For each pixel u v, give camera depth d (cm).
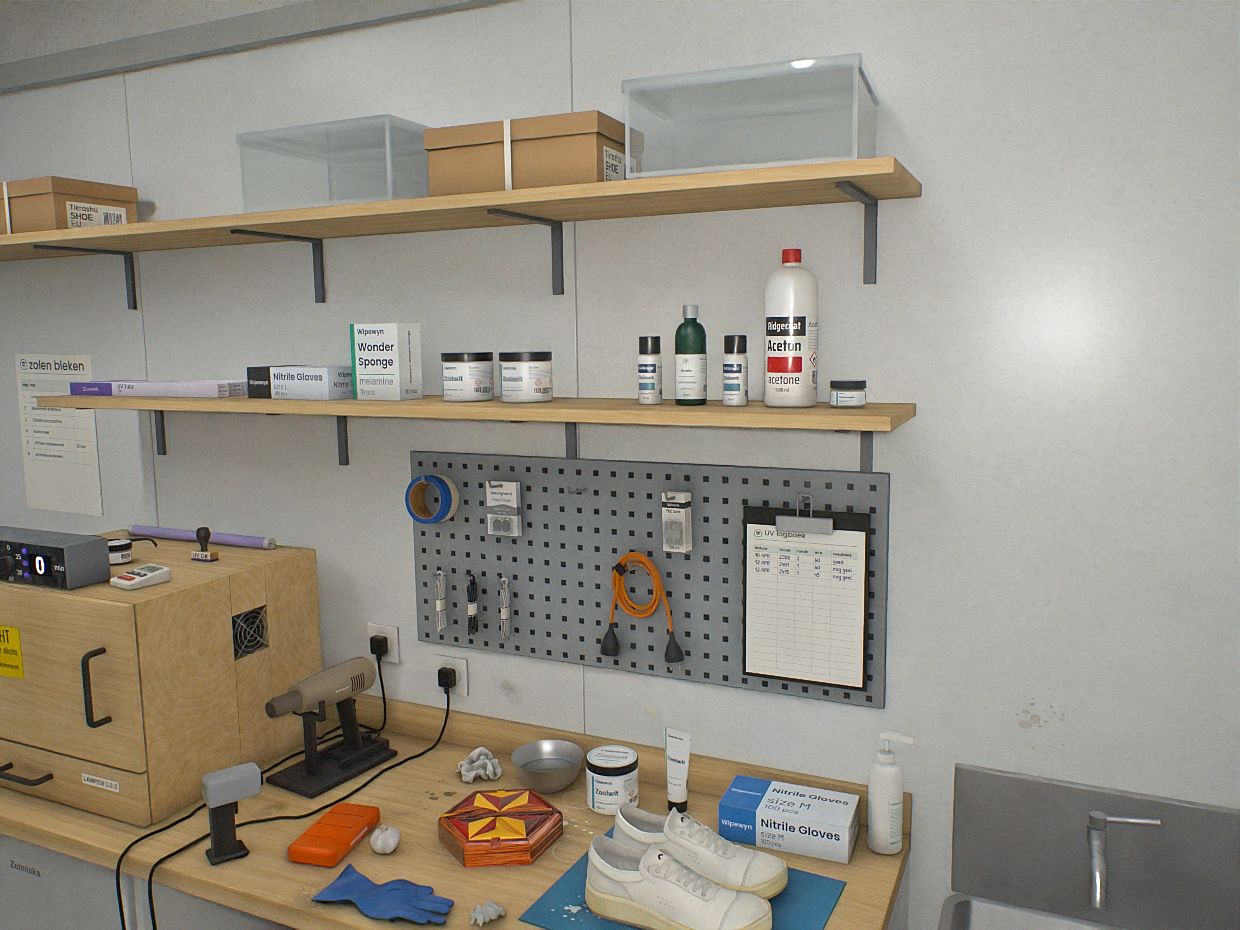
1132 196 144.8
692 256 175.1
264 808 182.1
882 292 161.8
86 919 180.0
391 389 187.4
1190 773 150.9
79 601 174.7
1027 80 148.8
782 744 179.2
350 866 158.8
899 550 165.8
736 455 176.2
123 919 166.5
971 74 152.0
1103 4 143.4
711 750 185.5
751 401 171.0
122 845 169.5
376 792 187.8
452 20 190.1
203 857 165.2
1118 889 155.8
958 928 164.4
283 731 205.5
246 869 161.3
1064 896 159.5
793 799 169.1
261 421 224.2
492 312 194.3
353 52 200.9
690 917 138.9
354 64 201.2
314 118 207.2
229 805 163.7
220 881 157.8
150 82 226.0
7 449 264.9
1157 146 142.7
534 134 158.4
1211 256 141.5
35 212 212.0
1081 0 144.5
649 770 189.6
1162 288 144.6
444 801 183.7
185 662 181.4
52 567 181.0
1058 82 147.1
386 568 213.8
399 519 210.7
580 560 191.1
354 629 219.9
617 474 185.3
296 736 209.1
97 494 251.1
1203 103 139.6
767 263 169.4
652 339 165.5
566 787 188.6
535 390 175.1
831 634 168.9
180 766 181.3
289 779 191.2
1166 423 146.5
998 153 151.8
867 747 172.4
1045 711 158.9
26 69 238.7
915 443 162.5
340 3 197.0
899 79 156.6
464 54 189.9
